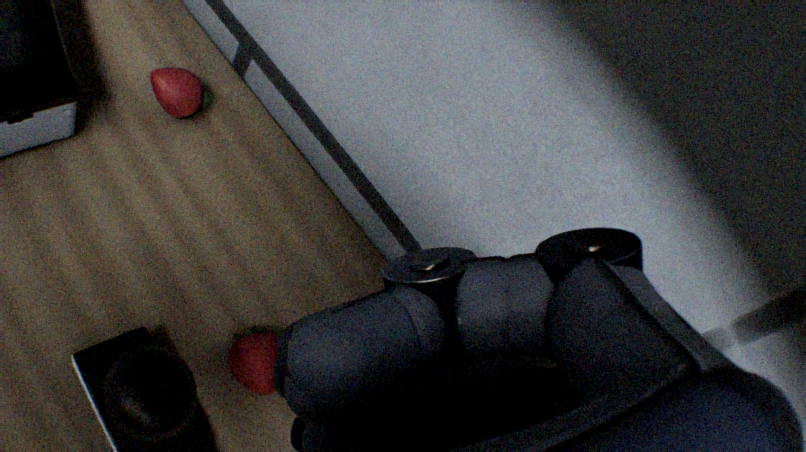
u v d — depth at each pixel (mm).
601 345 50
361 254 290
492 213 232
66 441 202
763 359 165
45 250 231
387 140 256
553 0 170
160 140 274
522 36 185
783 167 137
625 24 156
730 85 140
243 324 252
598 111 178
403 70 230
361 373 66
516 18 183
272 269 268
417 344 70
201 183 273
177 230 259
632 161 177
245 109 300
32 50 223
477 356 75
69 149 253
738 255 160
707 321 179
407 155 252
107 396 162
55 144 251
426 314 72
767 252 151
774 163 139
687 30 142
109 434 197
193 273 253
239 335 239
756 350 167
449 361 75
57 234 236
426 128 236
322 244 284
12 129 221
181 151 276
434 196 251
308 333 68
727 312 171
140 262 246
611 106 174
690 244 173
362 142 268
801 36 116
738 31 130
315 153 297
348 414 80
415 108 236
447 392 88
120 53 285
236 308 254
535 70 188
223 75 304
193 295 249
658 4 145
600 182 190
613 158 182
